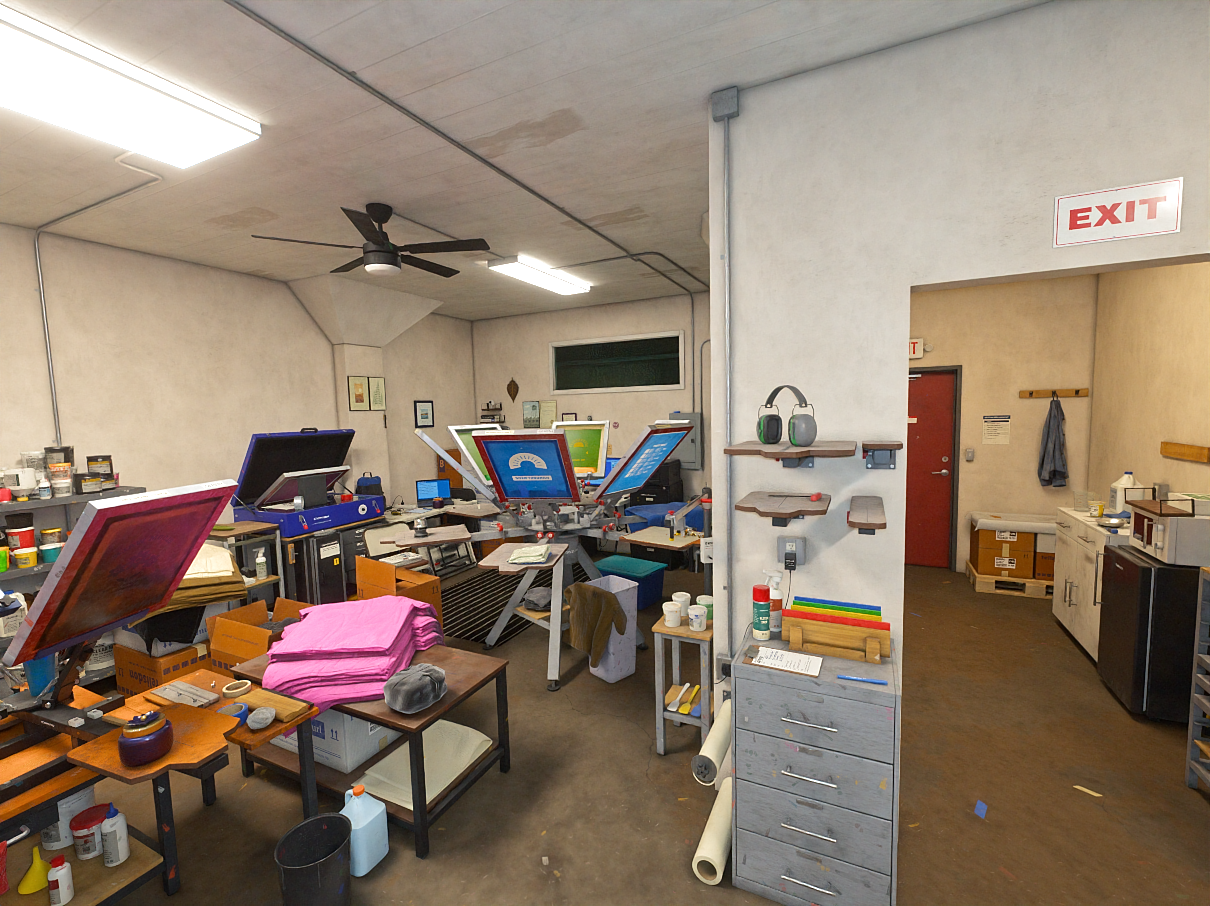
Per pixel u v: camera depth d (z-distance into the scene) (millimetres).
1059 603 3993
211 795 2411
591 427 4681
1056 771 2481
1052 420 4859
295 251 3982
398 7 1629
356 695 2217
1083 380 4833
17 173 2632
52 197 2920
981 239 1812
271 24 1685
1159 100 1593
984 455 5211
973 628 4057
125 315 3819
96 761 1538
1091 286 4751
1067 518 3862
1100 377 4648
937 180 1851
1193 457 3283
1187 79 1563
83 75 1827
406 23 1697
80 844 1918
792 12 1695
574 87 2057
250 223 3388
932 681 3307
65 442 3541
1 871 1505
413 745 2048
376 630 2550
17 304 3332
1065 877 1932
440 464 6576
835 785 1703
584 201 3181
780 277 2105
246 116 2192
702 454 5924
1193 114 1565
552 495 3231
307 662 2363
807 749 1771
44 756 1810
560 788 2459
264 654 2696
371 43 1783
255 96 2058
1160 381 3702
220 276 4376
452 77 1975
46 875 1830
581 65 1927
